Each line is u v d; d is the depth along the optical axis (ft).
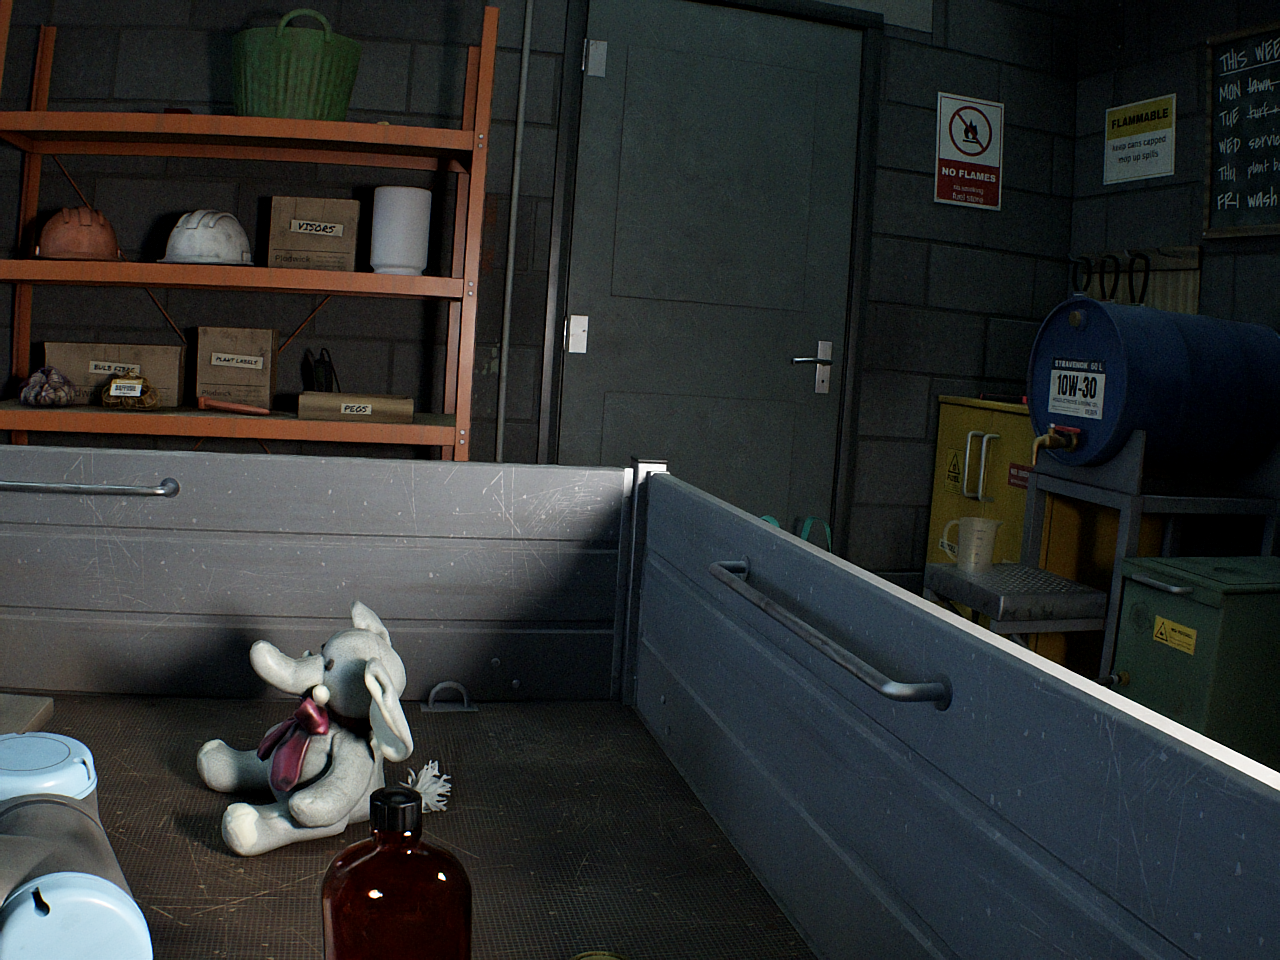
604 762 4.249
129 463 4.320
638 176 9.886
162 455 4.354
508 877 3.235
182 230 7.938
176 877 2.964
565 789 3.954
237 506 4.464
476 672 4.823
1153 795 1.673
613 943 2.896
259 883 3.010
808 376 10.567
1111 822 1.772
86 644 4.352
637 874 3.324
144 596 4.399
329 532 4.580
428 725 4.493
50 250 7.648
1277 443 7.929
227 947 2.639
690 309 10.180
